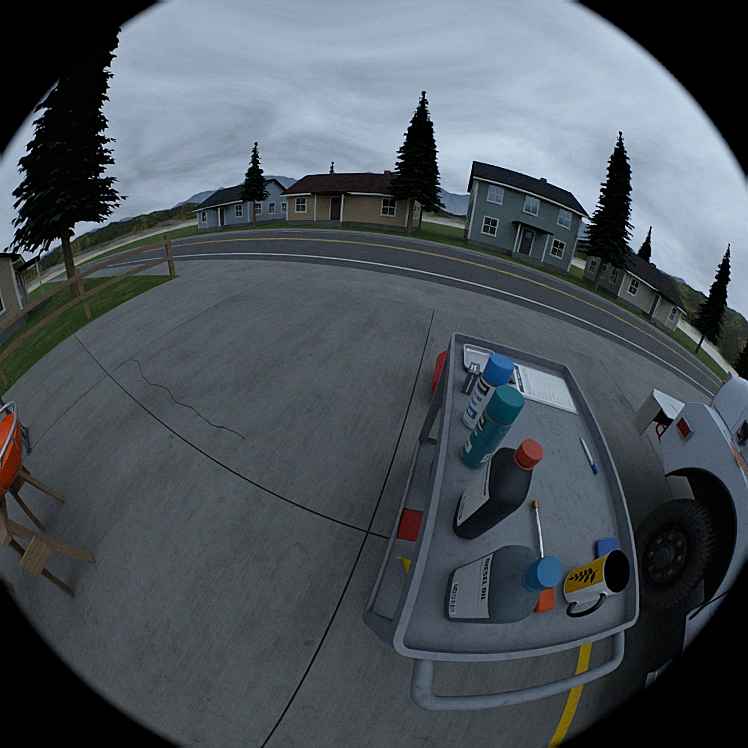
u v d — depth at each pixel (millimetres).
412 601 241
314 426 1552
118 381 1601
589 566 207
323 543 955
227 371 1918
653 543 461
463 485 452
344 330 2655
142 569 569
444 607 247
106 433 1133
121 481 909
